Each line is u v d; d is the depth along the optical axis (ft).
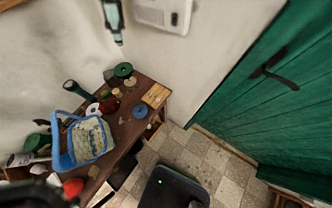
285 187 2.381
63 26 1.152
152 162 3.664
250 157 3.500
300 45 0.842
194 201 2.385
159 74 1.828
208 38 0.842
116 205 3.148
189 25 0.849
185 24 0.765
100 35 1.554
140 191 3.293
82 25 1.298
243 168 3.420
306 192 1.997
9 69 0.978
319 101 1.060
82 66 1.581
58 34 1.153
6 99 1.064
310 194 1.929
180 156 3.708
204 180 3.340
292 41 0.854
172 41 1.092
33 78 1.170
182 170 3.507
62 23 1.131
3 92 1.020
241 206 2.979
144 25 1.139
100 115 1.743
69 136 1.270
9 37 0.880
